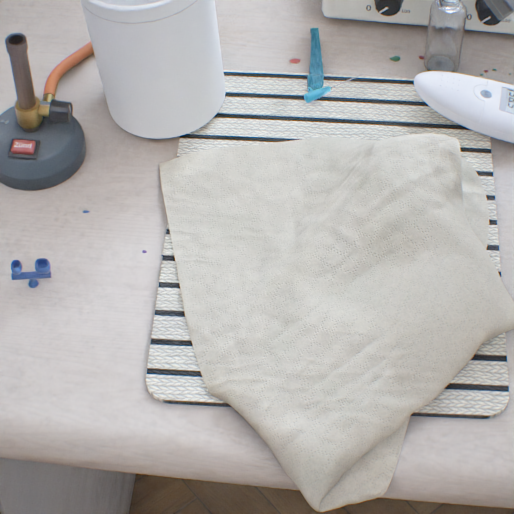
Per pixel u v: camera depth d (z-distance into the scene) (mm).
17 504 1010
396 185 801
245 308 780
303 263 787
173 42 816
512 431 739
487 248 823
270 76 926
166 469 746
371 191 804
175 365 765
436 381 737
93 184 863
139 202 853
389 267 784
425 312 757
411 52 950
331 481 711
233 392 739
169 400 749
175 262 815
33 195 857
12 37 801
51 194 858
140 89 846
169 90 847
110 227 839
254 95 913
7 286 808
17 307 797
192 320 784
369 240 789
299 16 975
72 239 833
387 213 793
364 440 718
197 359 766
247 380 741
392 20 956
